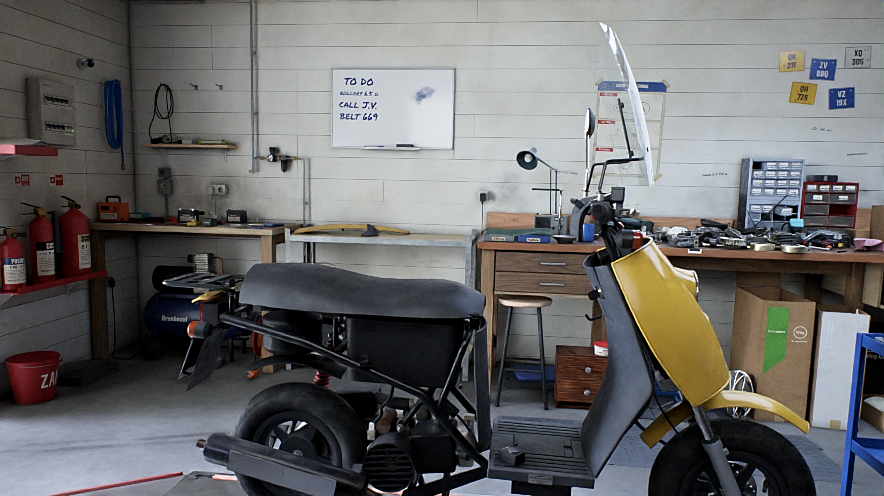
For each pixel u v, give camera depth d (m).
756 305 3.347
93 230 3.992
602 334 3.576
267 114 4.307
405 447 1.714
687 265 3.487
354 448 1.809
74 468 2.624
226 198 4.415
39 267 3.469
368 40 4.160
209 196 4.430
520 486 1.734
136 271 4.549
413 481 1.822
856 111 3.827
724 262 3.460
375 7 4.129
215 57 4.309
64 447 2.821
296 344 1.704
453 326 1.665
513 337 4.263
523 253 3.332
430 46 4.113
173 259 4.521
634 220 3.857
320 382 1.899
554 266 3.319
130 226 3.940
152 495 2.105
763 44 3.852
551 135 4.078
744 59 3.875
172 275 4.193
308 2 4.183
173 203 4.471
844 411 3.203
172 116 4.397
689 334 1.538
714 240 3.330
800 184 3.755
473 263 4.220
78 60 3.882
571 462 1.677
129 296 4.478
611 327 1.645
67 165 3.822
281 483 1.652
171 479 2.218
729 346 4.085
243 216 4.256
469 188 4.186
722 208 3.993
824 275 3.796
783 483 1.667
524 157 3.711
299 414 1.831
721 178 3.973
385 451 1.745
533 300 3.438
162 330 4.195
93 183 4.059
